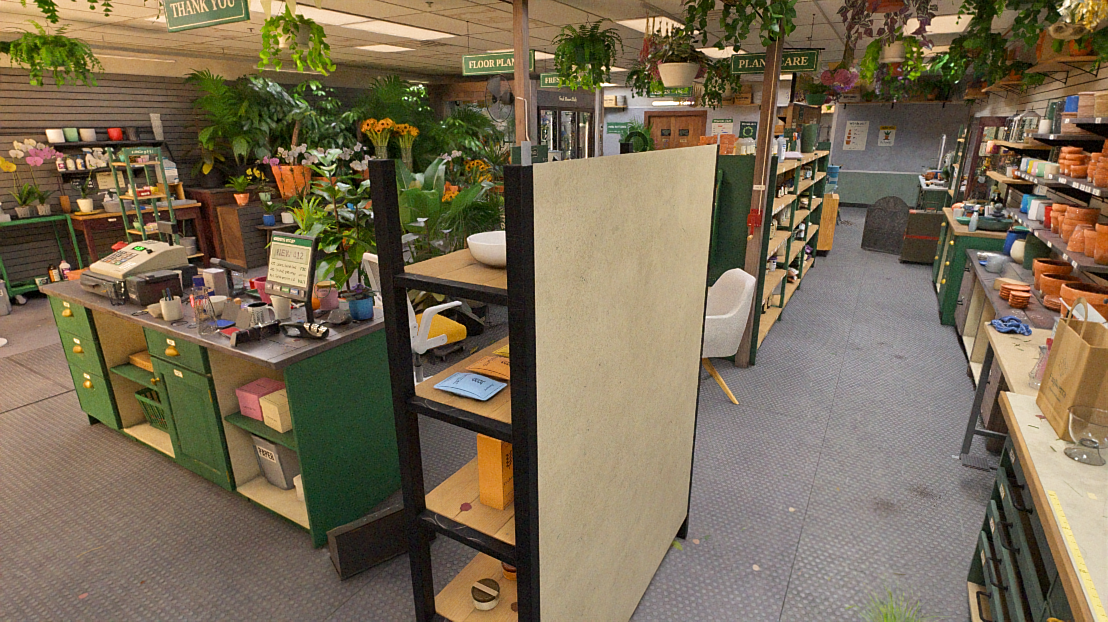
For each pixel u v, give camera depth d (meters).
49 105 6.168
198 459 2.817
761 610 2.168
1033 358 2.477
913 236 7.414
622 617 1.896
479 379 1.326
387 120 8.384
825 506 2.759
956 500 2.795
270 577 2.331
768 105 3.748
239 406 2.666
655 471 1.966
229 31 5.938
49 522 2.649
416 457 1.367
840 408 3.712
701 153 1.863
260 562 2.411
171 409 2.817
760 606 2.186
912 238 7.425
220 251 7.452
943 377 4.160
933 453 3.198
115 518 2.679
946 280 5.252
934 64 6.399
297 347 2.309
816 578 2.319
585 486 1.439
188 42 6.686
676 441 2.150
